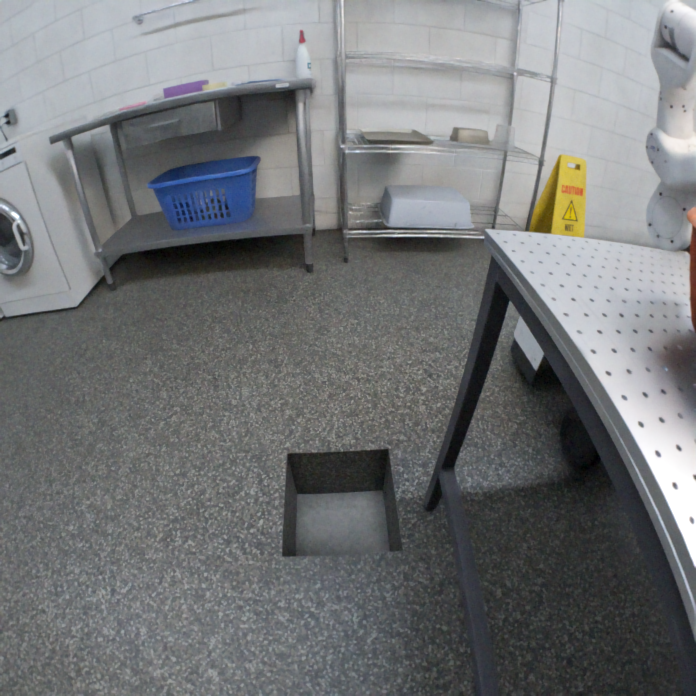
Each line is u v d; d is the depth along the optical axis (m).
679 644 0.111
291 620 0.660
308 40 1.480
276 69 1.573
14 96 1.328
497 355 1.297
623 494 0.200
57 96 1.426
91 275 1.757
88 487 0.877
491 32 1.430
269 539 0.808
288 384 1.208
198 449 1.006
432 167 1.974
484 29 1.422
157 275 1.850
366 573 0.744
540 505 0.838
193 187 1.514
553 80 1.224
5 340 1.454
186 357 1.319
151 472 0.937
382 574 0.740
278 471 0.957
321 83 1.642
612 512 0.785
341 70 1.246
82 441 1.002
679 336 0.262
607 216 2.142
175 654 0.575
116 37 1.298
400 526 0.831
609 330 0.269
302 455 1.012
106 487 0.884
